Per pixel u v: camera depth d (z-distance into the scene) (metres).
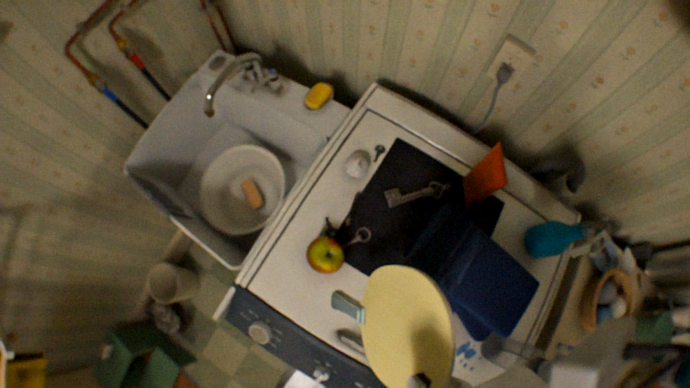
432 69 0.669
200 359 1.351
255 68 0.735
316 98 0.756
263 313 0.553
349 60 0.822
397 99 0.685
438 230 0.482
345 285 0.565
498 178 0.437
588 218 0.729
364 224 0.597
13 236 0.432
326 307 0.552
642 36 0.234
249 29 0.921
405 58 0.688
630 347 0.084
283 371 1.353
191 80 0.837
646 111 0.330
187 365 1.239
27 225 0.484
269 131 0.964
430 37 0.577
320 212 0.604
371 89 0.690
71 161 0.597
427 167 0.631
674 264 0.419
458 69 0.616
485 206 0.608
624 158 0.460
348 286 0.564
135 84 0.709
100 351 0.863
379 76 0.818
